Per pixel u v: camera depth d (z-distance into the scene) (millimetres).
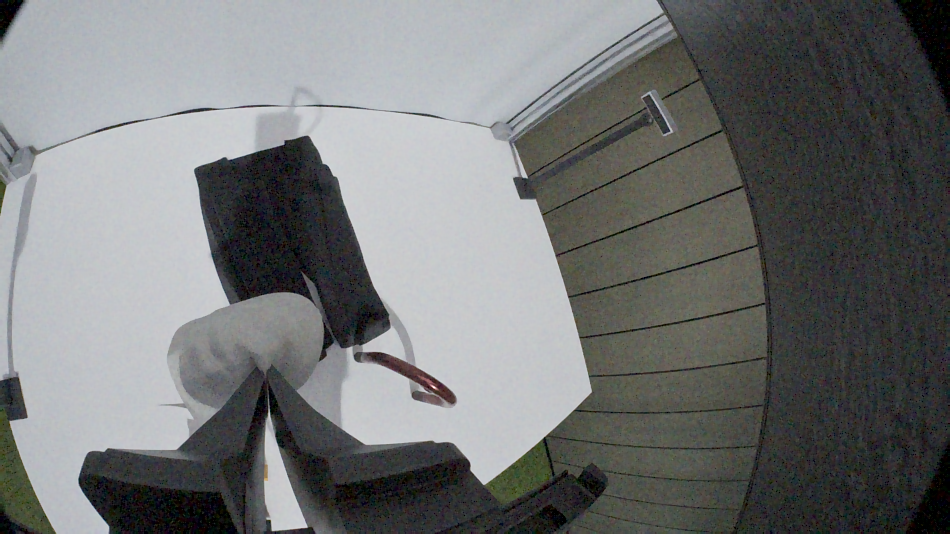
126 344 200
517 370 569
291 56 310
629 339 1093
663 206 894
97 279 182
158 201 258
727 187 689
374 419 385
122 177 217
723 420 764
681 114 746
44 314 103
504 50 441
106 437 141
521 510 63
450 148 611
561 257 1298
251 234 331
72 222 153
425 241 515
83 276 165
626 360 1114
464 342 511
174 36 162
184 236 281
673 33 351
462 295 534
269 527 228
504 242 634
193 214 292
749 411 675
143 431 185
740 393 713
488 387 517
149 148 248
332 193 408
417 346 457
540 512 64
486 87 543
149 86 197
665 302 950
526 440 539
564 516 61
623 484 1152
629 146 940
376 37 342
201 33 189
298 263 376
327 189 404
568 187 1195
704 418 833
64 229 141
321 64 353
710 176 729
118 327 197
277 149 382
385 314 397
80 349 145
